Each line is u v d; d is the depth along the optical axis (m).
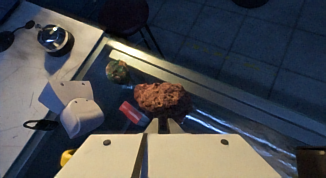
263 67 1.245
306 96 1.128
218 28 1.424
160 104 0.228
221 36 1.394
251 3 1.421
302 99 1.126
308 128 0.257
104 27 0.780
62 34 0.358
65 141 0.431
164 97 0.233
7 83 0.382
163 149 0.106
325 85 1.131
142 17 0.762
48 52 0.373
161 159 0.096
